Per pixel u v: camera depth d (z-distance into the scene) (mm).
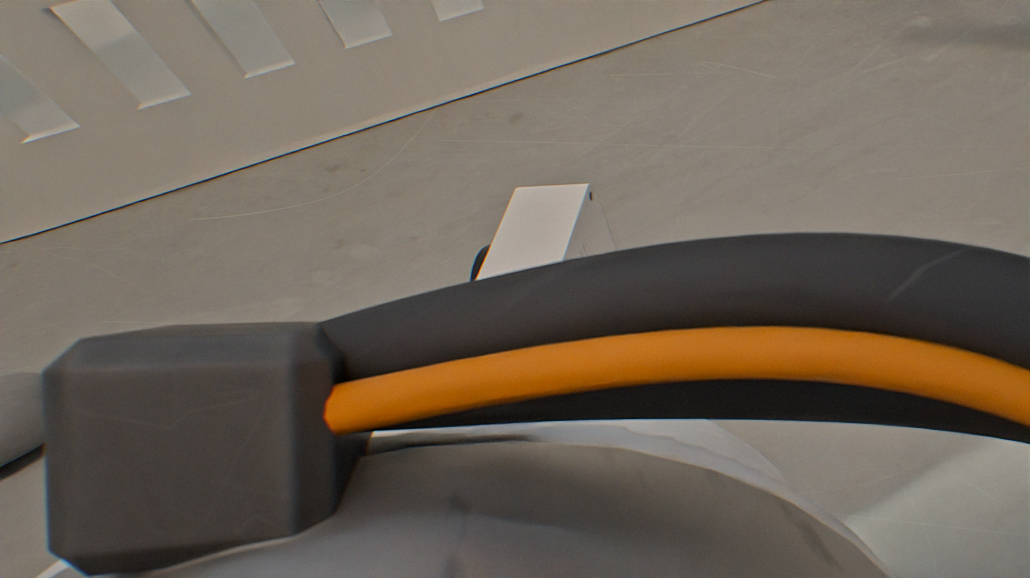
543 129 339
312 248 298
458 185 318
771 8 395
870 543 210
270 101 321
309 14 307
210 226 310
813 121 332
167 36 290
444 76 348
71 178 305
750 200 302
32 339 275
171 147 314
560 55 367
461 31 339
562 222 237
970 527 211
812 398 57
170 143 313
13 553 222
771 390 56
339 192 319
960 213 291
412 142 338
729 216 297
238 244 302
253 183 326
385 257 292
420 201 312
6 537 225
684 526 51
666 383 54
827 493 220
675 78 359
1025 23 373
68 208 311
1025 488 217
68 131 294
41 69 279
